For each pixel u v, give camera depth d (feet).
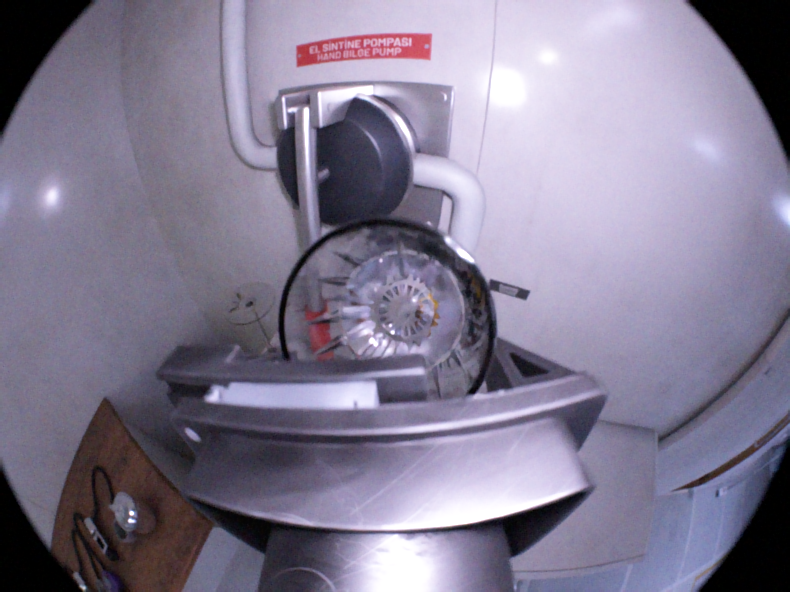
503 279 1.053
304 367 0.217
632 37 0.226
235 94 0.706
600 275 0.846
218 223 1.472
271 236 1.377
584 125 0.542
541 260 0.926
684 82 0.202
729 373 0.636
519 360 0.332
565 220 0.783
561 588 1.825
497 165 0.763
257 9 0.496
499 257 0.994
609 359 1.081
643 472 1.059
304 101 0.589
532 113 0.597
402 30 0.530
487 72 0.560
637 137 0.464
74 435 0.939
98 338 1.383
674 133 0.361
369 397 0.191
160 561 0.640
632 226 0.662
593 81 0.426
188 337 2.597
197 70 0.734
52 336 0.837
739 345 0.519
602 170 0.606
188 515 1.009
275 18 0.536
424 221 0.984
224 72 0.625
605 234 0.738
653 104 0.350
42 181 0.463
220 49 0.647
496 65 0.532
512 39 0.447
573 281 0.919
